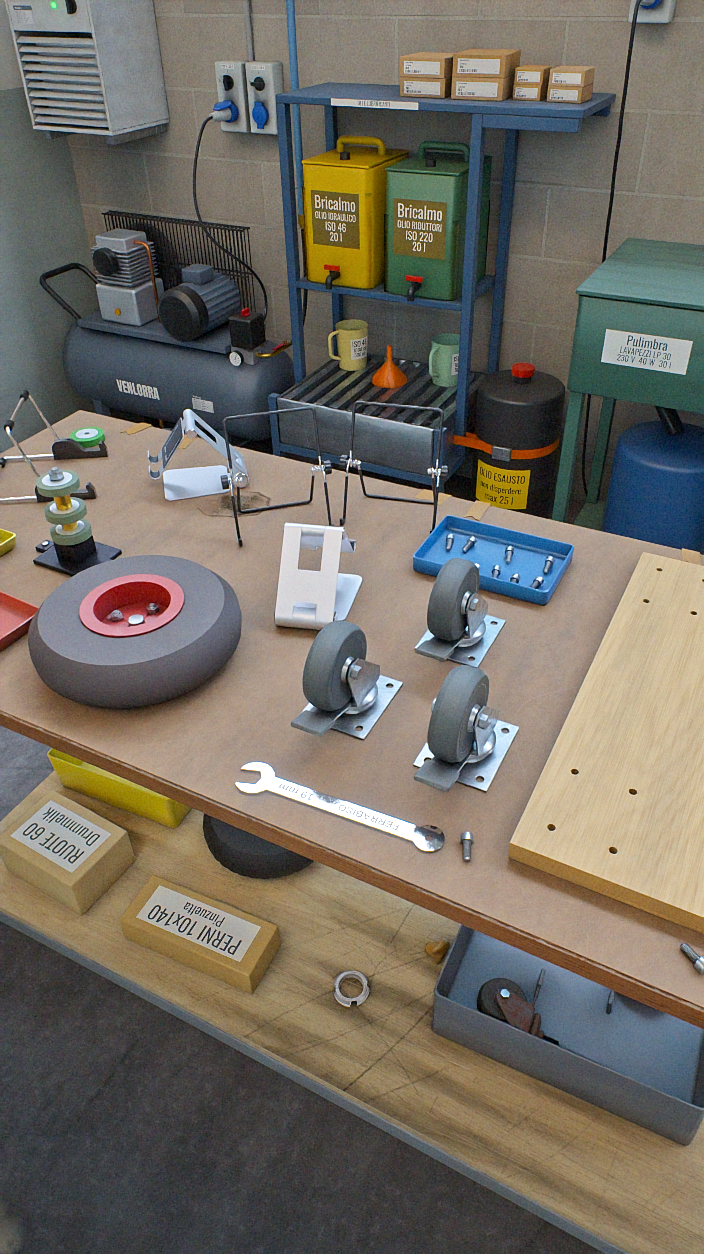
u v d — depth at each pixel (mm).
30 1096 1477
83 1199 1354
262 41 2659
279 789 901
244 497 1398
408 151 2590
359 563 1240
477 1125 1262
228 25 2680
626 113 2320
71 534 1214
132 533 1316
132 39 2710
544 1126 1259
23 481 1453
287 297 3121
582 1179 1205
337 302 2977
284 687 1032
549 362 2802
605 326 2045
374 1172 1376
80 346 3204
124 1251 1299
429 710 996
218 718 992
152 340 3100
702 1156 1226
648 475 2350
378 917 1535
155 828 1701
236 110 2745
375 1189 1357
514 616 1135
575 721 944
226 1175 1376
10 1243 1310
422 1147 1275
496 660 1065
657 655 1031
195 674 992
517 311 2757
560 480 2338
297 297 2727
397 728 974
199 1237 1311
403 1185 1361
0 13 2818
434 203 2369
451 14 2382
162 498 1400
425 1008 1402
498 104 2169
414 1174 1373
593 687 988
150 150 3048
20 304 3190
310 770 926
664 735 925
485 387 2637
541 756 936
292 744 957
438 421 2608
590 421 2849
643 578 1157
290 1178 1371
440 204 2363
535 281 2678
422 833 853
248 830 894
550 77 2152
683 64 2204
